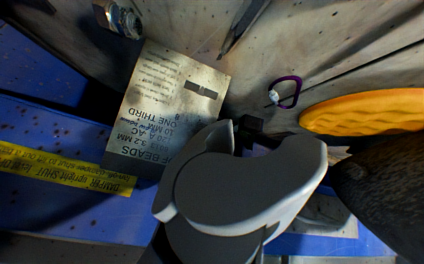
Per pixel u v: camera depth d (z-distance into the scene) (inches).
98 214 4.88
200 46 5.09
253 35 4.04
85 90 12.88
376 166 5.93
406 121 5.09
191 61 5.91
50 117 5.16
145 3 3.94
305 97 6.41
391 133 6.04
